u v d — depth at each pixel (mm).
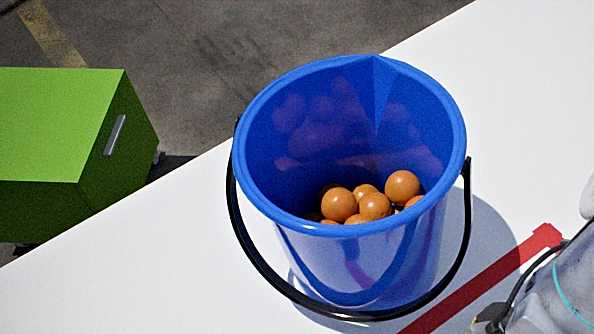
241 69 2411
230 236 1030
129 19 2592
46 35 2563
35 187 1705
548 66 1201
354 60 851
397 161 970
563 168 1073
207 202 1068
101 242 1035
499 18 1277
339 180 1011
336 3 2589
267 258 1005
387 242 759
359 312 888
